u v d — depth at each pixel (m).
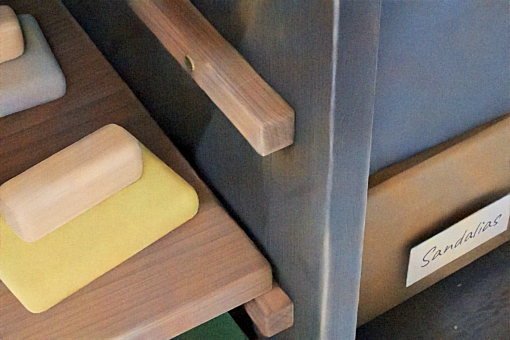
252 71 0.365
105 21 0.506
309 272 0.398
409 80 0.478
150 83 0.481
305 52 0.328
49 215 0.400
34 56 0.490
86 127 0.477
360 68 0.322
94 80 0.501
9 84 0.476
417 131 0.506
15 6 0.545
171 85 0.455
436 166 0.519
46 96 0.483
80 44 0.521
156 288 0.411
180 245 0.426
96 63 0.510
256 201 0.419
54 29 0.530
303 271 0.403
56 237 0.409
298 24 0.325
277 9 0.333
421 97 0.491
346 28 0.307
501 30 0.491
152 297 0.408
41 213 0.396
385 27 0.439
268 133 0.350
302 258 0.399
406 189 0.515
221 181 0.447
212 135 0.434
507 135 0.541
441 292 0.603
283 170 0.381
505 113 0.538
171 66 0.446
